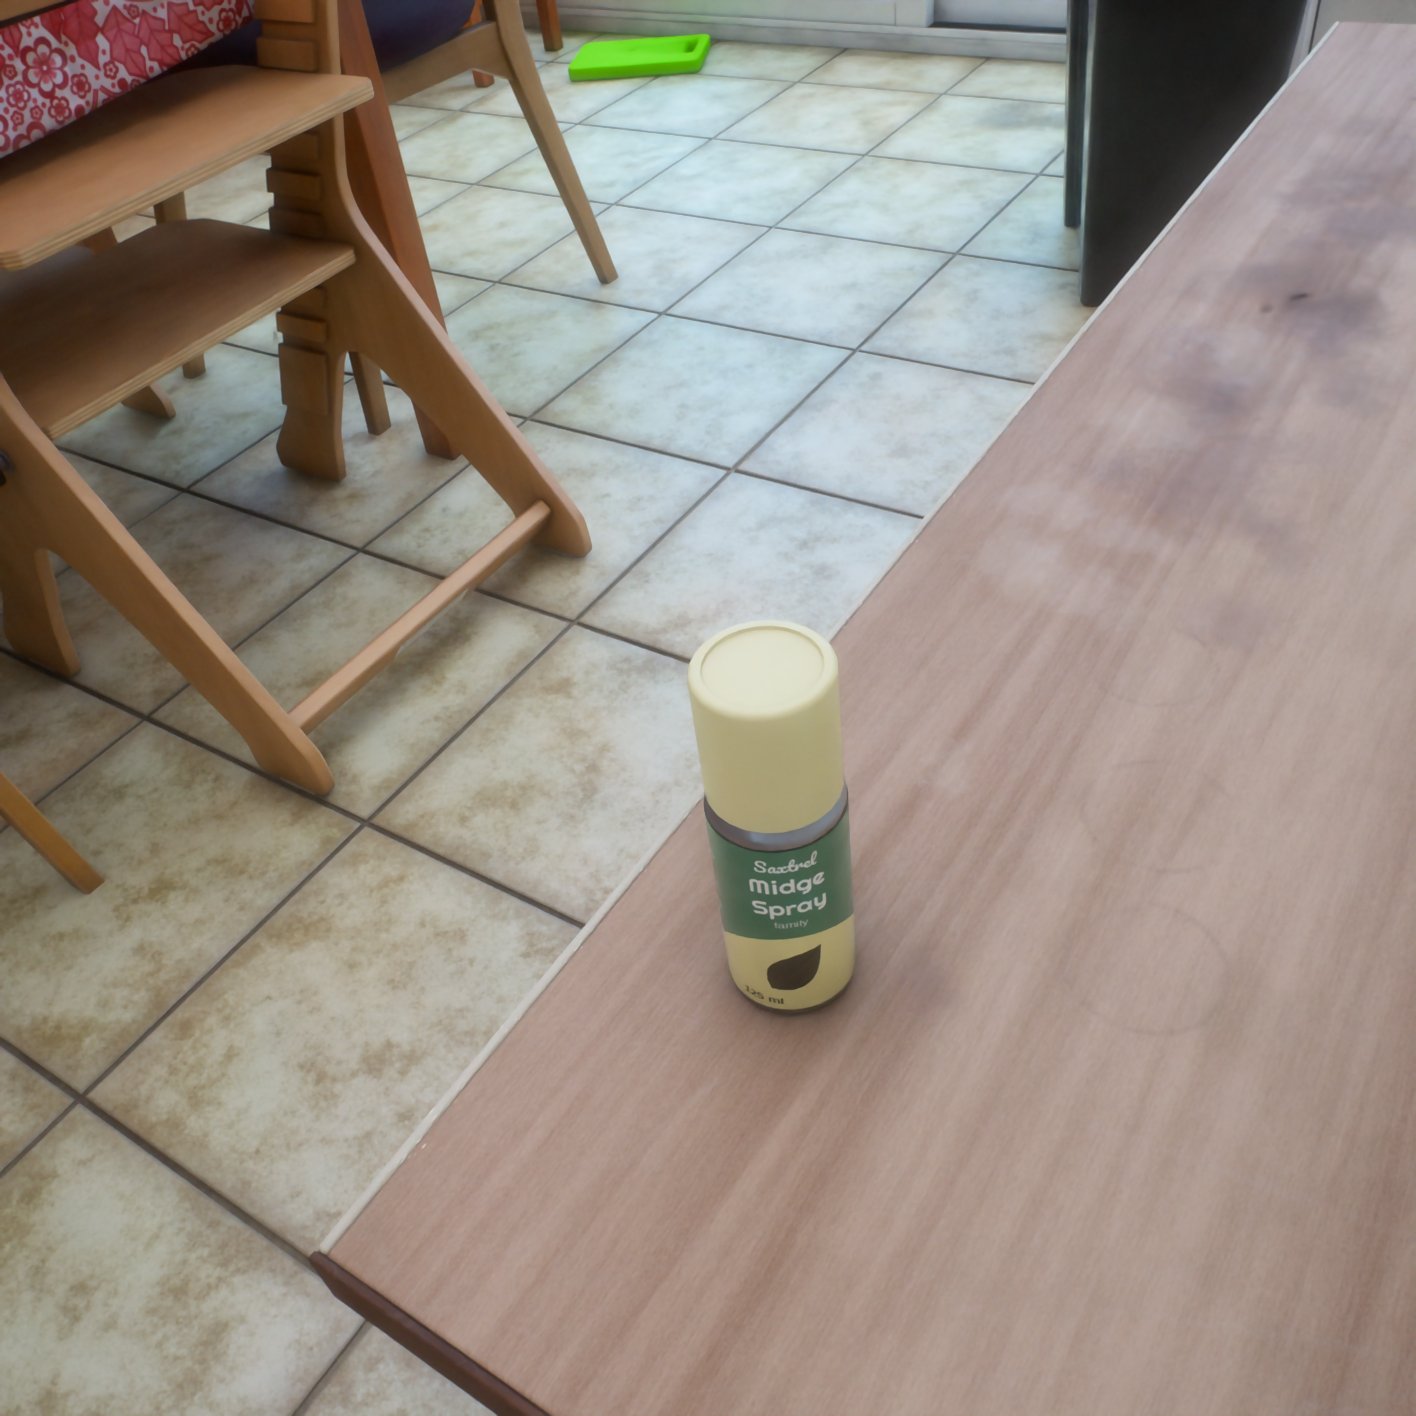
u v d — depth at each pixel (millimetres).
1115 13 1518
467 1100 462
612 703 1297
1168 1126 425
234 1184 949
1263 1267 388
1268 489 678
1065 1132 427
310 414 1603
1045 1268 395
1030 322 1787
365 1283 417
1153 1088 435
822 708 378
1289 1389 363
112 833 1239
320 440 1627
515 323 1970
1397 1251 387
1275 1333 374
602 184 2360
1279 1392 363
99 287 1349
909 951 488
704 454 1627
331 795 1244
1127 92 1582
